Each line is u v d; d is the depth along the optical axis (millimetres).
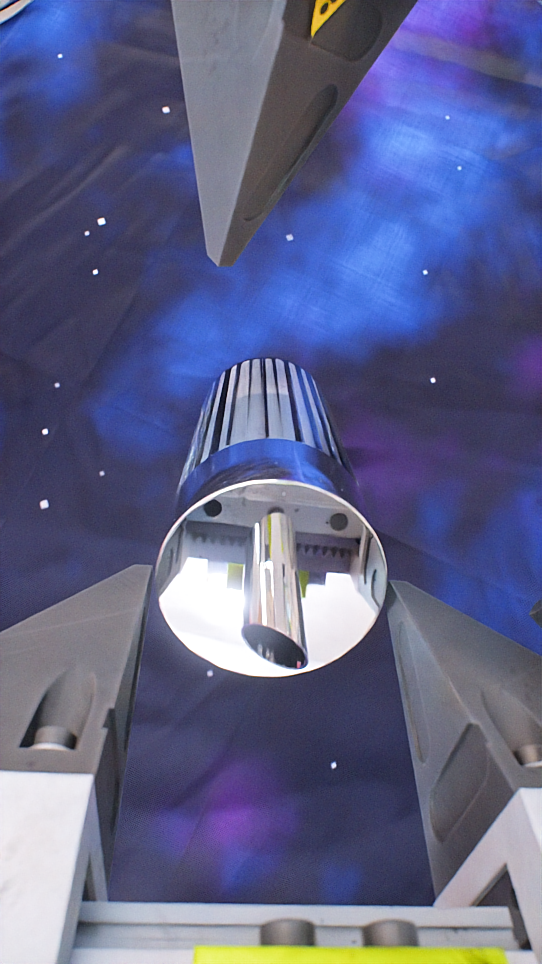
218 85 111
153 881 268
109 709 91
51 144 341
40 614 112
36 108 345
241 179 118
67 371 314
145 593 126
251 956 52
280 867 274
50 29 357
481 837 88
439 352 335
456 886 95
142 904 77
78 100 349
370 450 320
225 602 133
